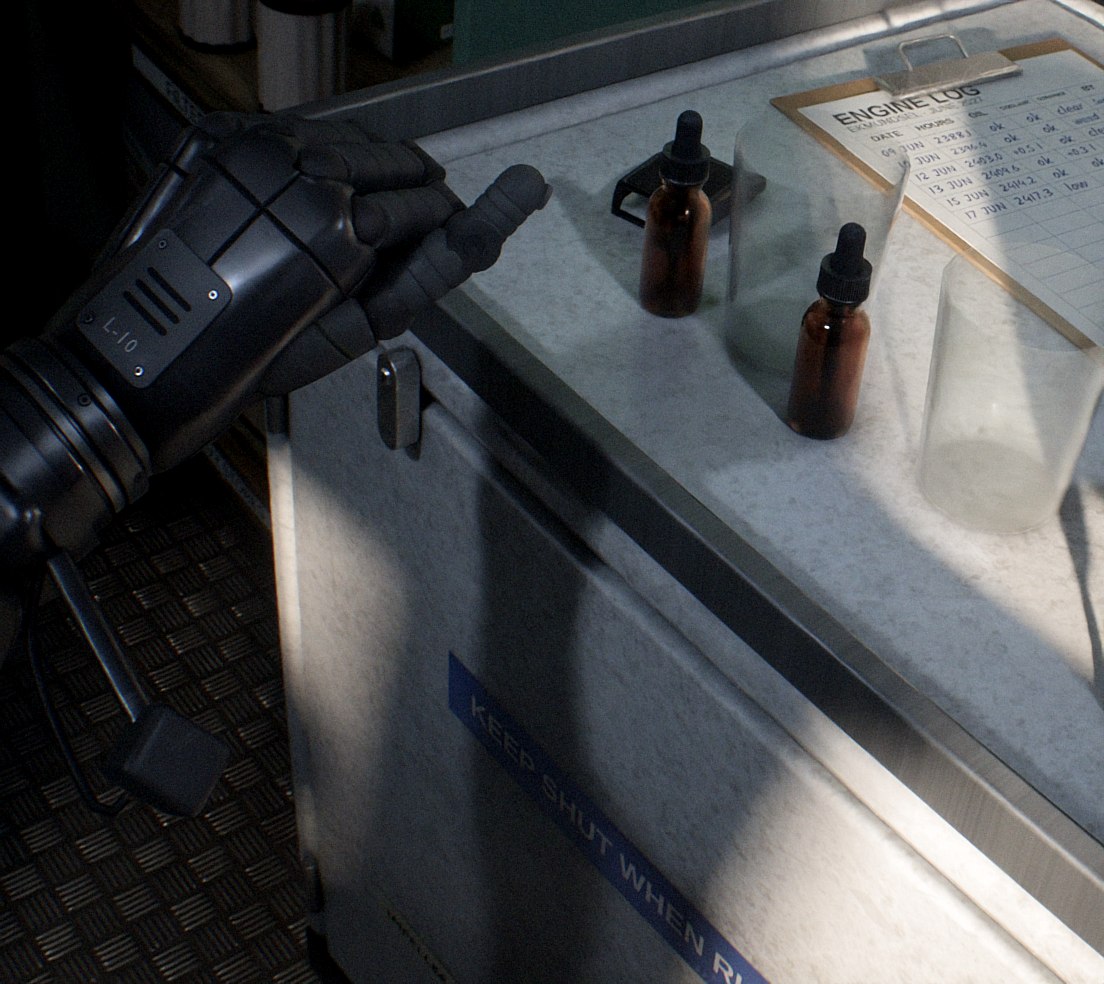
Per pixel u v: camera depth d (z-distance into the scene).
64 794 1.414
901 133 0.933
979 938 0.559
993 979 0.560
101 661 0.450
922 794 0.555
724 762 0.636
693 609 0.622
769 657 0.593
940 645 0.621
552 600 0.693
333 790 0.961
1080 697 0.612
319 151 0.503
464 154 0.851
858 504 0.678
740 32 0.979
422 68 1.553
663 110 0.913
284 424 0.838
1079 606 0.652
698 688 0.633
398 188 0.537
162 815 1.421
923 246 0.848
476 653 0.760
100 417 0.467
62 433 0.461
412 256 0.517
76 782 0.435
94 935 1.308
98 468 0.468
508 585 0.717
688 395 0.715
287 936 1.352
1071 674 0.621
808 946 0.636
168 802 0.435
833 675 0.570
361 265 0.501
